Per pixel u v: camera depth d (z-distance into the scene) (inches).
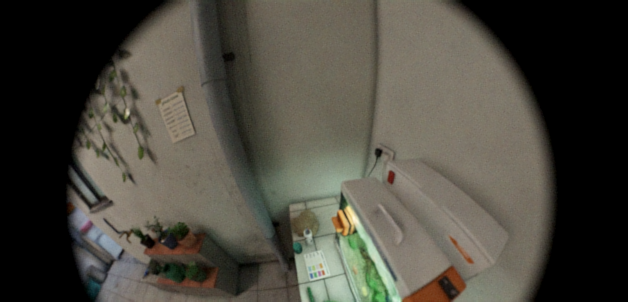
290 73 15.07
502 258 4.39
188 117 14.64
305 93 17.52
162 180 19.41
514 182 3.68
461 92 6.10
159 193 20.84
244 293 38.72
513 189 3.81
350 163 27.77
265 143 21.53
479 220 5.51
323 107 19.47
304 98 18.02
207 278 29.54
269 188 27.72
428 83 9.10
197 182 22.52
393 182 12.92
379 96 18.18
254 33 9.82
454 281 4.80
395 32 8.72
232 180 24.47
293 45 12.23
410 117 13.80
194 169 20.67
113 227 20.09
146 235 24.92
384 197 11.69
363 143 25.17
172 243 25.52
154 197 20.89
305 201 32.26
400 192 12.07
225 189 25.34
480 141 6.09
